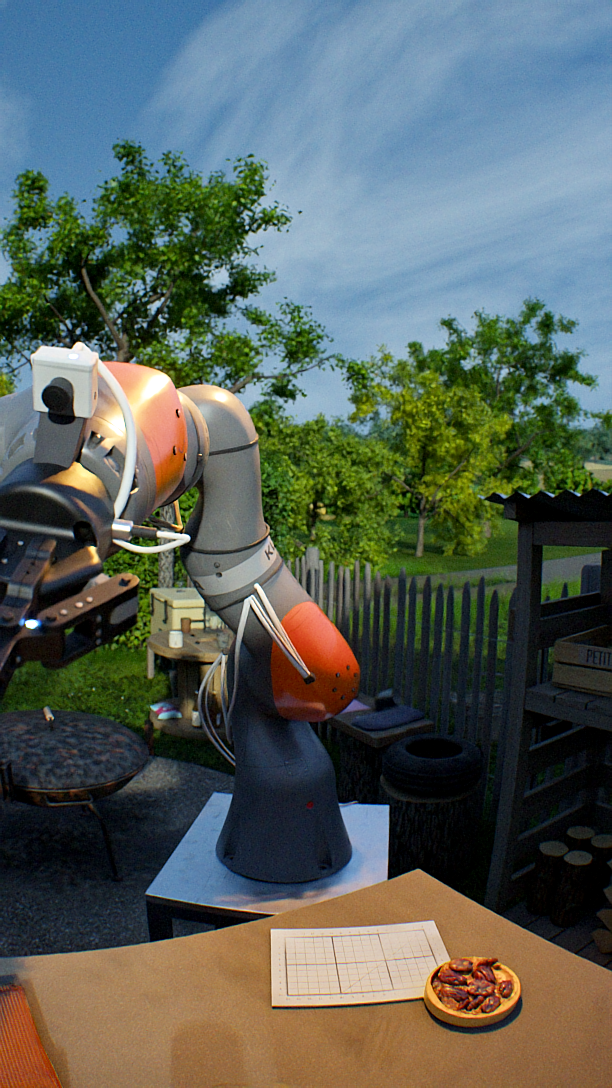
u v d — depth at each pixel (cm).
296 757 91.5
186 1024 35.4
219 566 85.7
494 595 227.9
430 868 169.7
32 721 190.9
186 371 1206.9
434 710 247.7
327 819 88.9
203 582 87.4
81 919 139.6
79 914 142.1
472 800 178.4
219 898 76.3
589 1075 24.8
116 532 34.9
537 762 148.7
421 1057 31.0
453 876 170.8
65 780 160.0
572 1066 26.4
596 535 133.9
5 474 35.6
